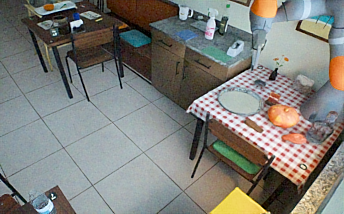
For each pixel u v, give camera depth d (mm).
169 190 1910
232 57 1817
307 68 1788
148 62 2668
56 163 2045
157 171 2031
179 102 2496
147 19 2819
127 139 2273
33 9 2666
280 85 1793
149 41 2769
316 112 1479
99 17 2571
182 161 2117
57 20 2120
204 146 1725
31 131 2292
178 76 2288
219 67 1844
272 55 1952
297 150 1340
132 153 2156
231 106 1589
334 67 1257
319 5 1152
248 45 1978
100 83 2901
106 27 2395
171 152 2184
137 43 2701
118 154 2141
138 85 2910
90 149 2169
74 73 3028
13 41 3592
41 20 2472
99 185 1914
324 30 1552
